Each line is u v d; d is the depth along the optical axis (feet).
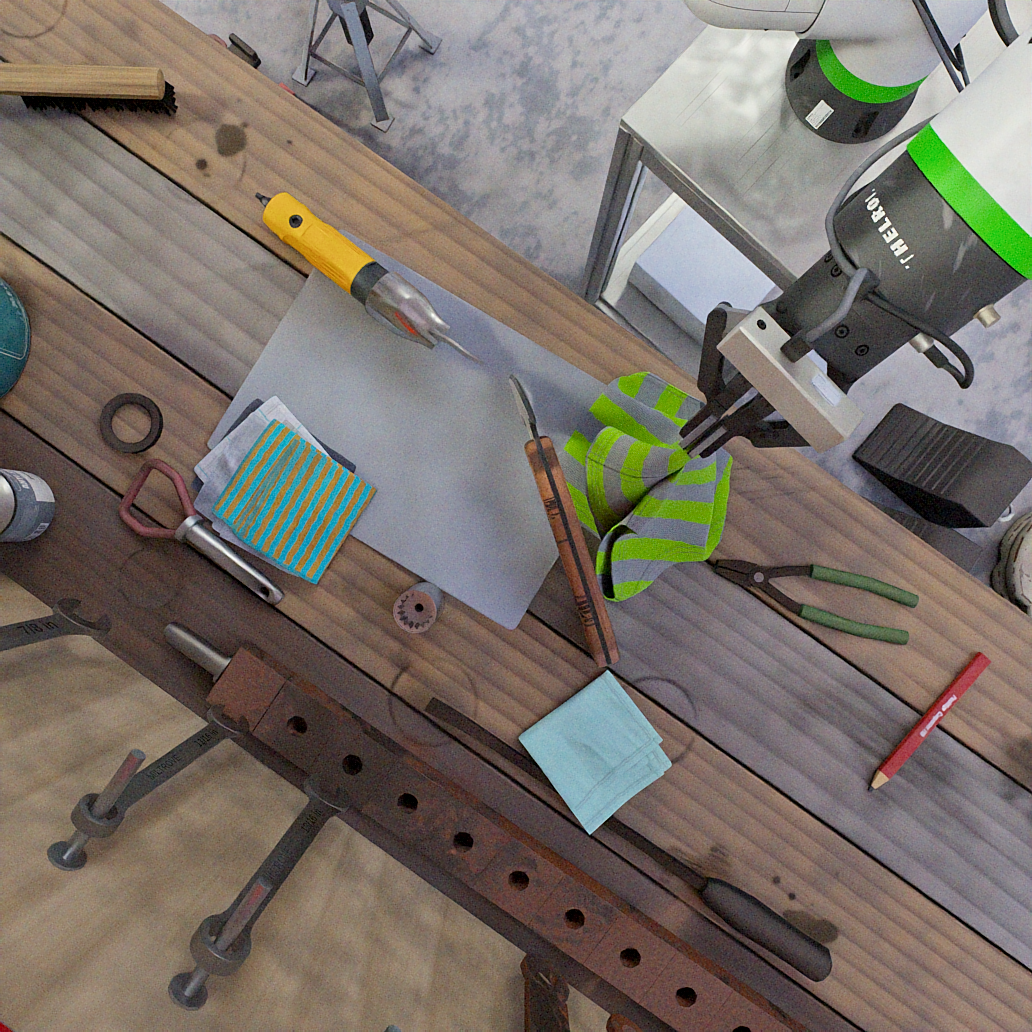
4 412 2.390
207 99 2.400
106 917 1.408
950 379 5.350
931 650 2.356
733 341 1.384
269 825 2.040
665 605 2.360
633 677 2.354
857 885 2.335
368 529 2.350
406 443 2.358
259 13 5.416
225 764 2.178
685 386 2.377
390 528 2.350
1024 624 2.358
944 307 1.314
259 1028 1.406
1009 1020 2.325
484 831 2.239
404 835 2.254
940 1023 2.324
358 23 4.736
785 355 1.368
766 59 2.874
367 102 5.399
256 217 2.390
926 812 2.344
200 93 2.401
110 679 2.189
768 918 2.231
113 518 2.365
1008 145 1.152
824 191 2.860
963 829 2.343
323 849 2.107
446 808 2.241
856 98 2.647
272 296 2.385
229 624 2.357
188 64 2.403
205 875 1.691
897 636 2.316
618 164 3.174
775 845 2.338
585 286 4.740
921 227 1.258
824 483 2.369
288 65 5.406
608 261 4.187
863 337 1.421
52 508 2.331
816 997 2.353
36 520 2.269
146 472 2.277
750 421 1.686
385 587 2.359
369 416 2.360
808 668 2.355
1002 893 2.337
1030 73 1.129
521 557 2.348
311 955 1.679
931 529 4.818
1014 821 2.343
